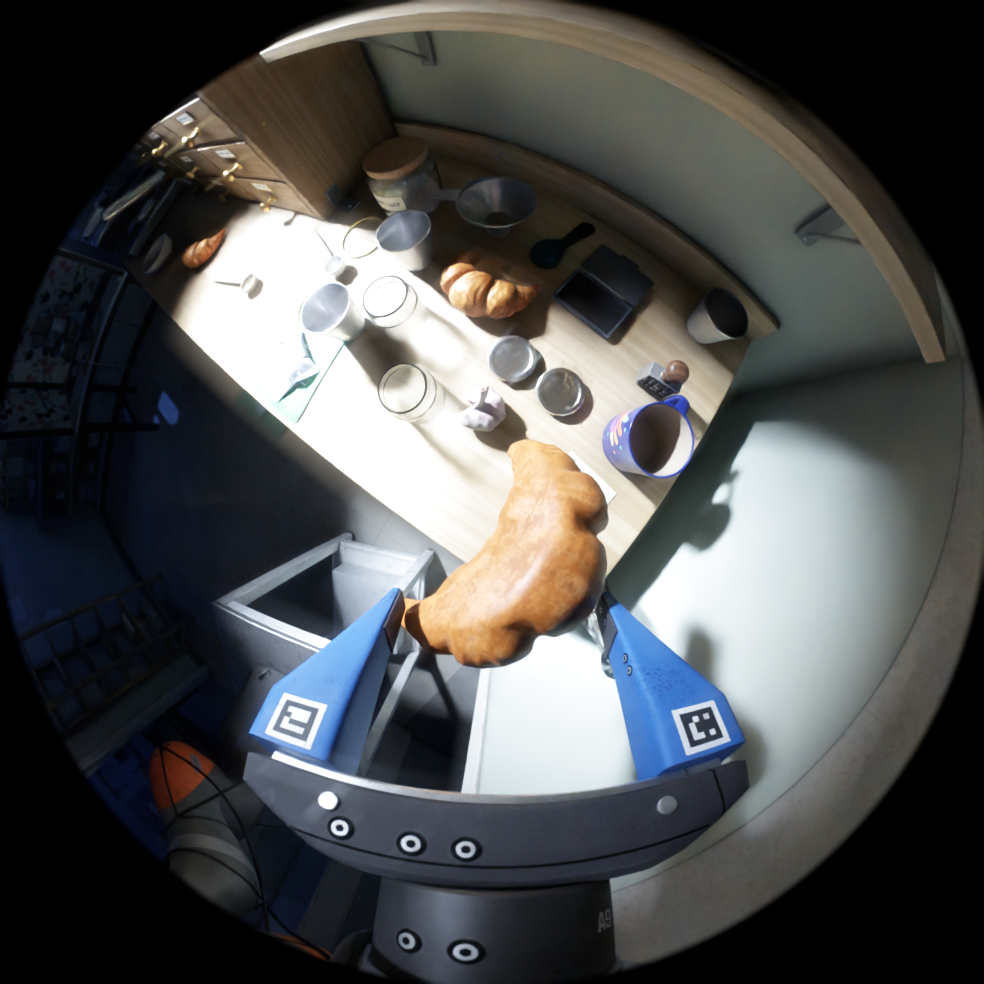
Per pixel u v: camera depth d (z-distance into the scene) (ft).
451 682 4.656
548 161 0.956
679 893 0.261
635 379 1.294
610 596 0.475
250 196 1.125
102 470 4.542
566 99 0.563
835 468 0.778
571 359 1.303
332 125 0.712
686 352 1.257
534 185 1.168
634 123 0.550
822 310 0.703
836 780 0.205
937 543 0.235
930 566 0.244
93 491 4.562
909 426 0.417
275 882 1.665
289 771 0.175
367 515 4.387
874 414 0.610
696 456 1.987
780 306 0.903
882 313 0.414
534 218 1.215
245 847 2.021
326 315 1.228
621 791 0.206
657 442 1.292
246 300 1.341
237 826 0.710
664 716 0.257
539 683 1.982
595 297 1.223
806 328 0.863
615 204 1.022
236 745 1.200
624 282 1.203
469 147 1.036
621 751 0.977
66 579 2.693
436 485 1.404
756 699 0.641
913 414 0.397
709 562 1.306
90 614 2.981
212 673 5.233
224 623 1.861
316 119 0.617
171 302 1.363
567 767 1.142
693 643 1.085
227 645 1.893
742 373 1.568
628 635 0.387
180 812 0.426
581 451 1.349
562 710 1.542
